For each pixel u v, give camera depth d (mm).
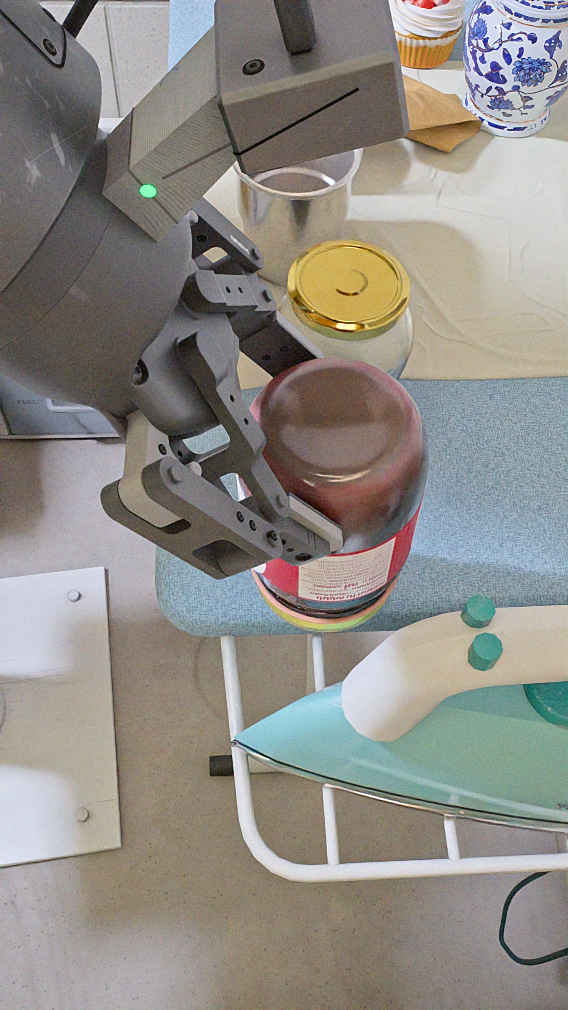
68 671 1366
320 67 199
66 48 217
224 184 658
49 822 1252
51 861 1237
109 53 1311
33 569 1469
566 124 707
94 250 235
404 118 209
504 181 669
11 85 199
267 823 1273
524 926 1214
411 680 360
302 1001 1160
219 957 1182
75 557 1482
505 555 506
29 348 246
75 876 1228
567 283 617
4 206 204
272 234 561
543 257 629
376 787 440
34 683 1355
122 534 1507
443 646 351
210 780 1301
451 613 362
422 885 1237
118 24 1275
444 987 1173
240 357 574
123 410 272
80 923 1198
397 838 1268
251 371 568
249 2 218
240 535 278
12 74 199
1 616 1410
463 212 651
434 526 514
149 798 1285
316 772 446
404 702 369
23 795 1270
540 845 1269
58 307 237
